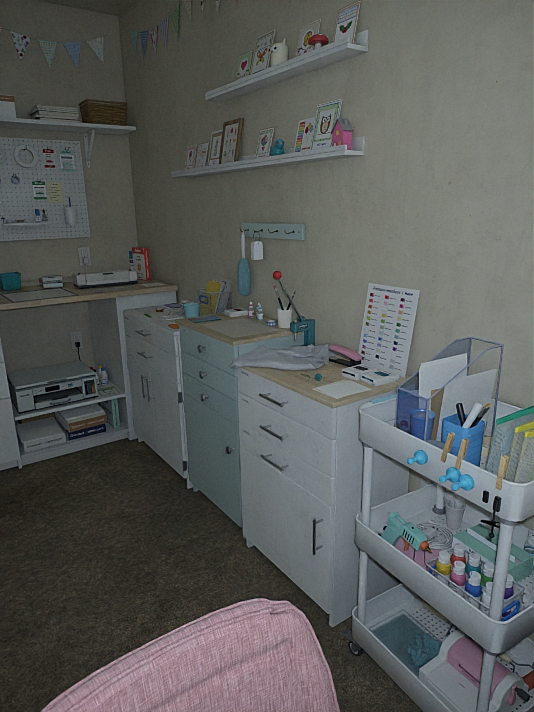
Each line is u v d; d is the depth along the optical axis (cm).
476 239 139.8
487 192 134.8
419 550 142.7
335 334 194.5
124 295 283.1
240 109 219.9
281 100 196.7
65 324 329.0
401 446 122.8
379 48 155.1
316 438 154.6
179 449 249.5
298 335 206.0
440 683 133.9
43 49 288.0
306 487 163.6
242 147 223.6
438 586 119.7
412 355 165.3
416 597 170.3
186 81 253.4
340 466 153.0
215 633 64.9
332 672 152.5
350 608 171.9
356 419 152.3
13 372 291.2
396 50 150.3
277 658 68.7
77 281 290.9
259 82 195.1
